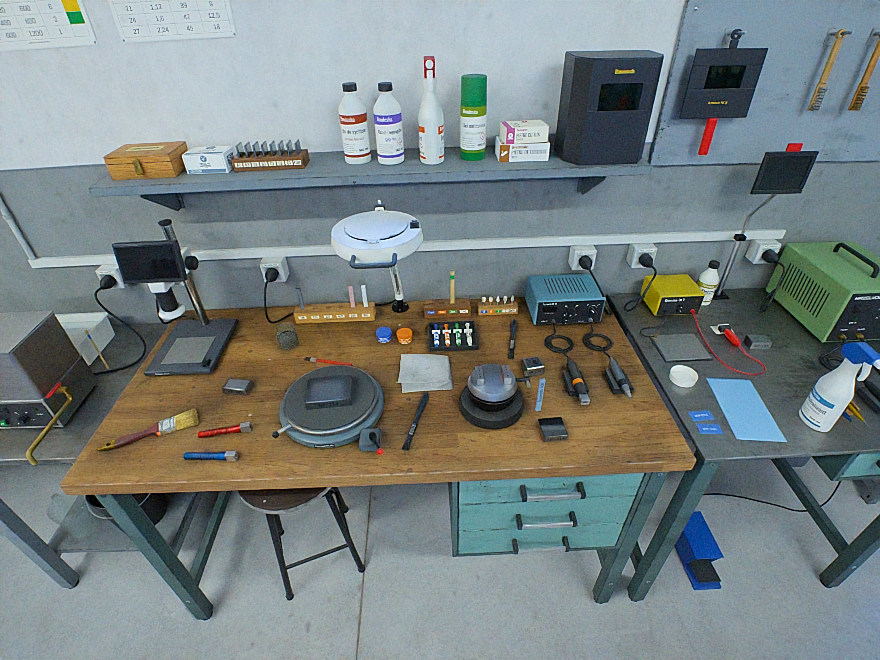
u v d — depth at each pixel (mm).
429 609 1625
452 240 1520
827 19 1162
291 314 1596
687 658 1478
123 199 1408
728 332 1429
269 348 1458
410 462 1102
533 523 1223
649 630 1549
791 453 1088
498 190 1432
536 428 1174
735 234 1494
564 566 1731
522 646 1524
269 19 1145
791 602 1598
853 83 1255
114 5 1111
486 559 1761
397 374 1347
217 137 1311
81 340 1450
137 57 1183
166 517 1712
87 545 1628
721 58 1179
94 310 1648
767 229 1532
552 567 1730
